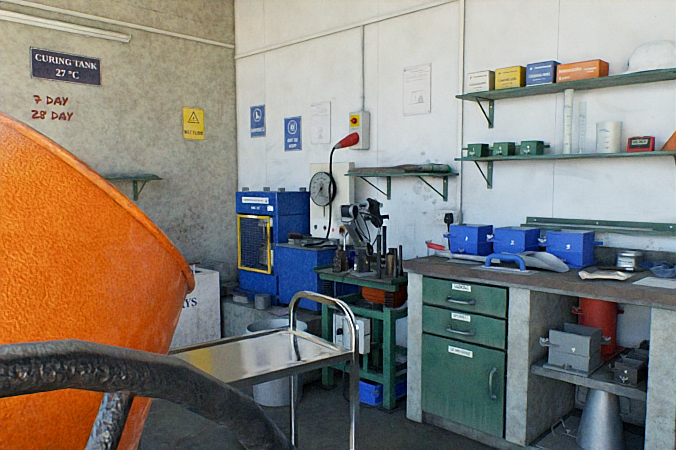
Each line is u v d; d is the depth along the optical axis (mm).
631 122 2556
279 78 4282
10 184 554
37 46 3549
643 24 2493
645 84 2505
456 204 3227
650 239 2534
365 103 3684
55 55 3626
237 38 4623
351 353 1829
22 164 573
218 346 1912
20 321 506
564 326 2475
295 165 4221
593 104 2668
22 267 523
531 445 2429
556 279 2234
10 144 583
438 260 2765
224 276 4311
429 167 3065
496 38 2996
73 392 535
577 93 2717
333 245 3471
